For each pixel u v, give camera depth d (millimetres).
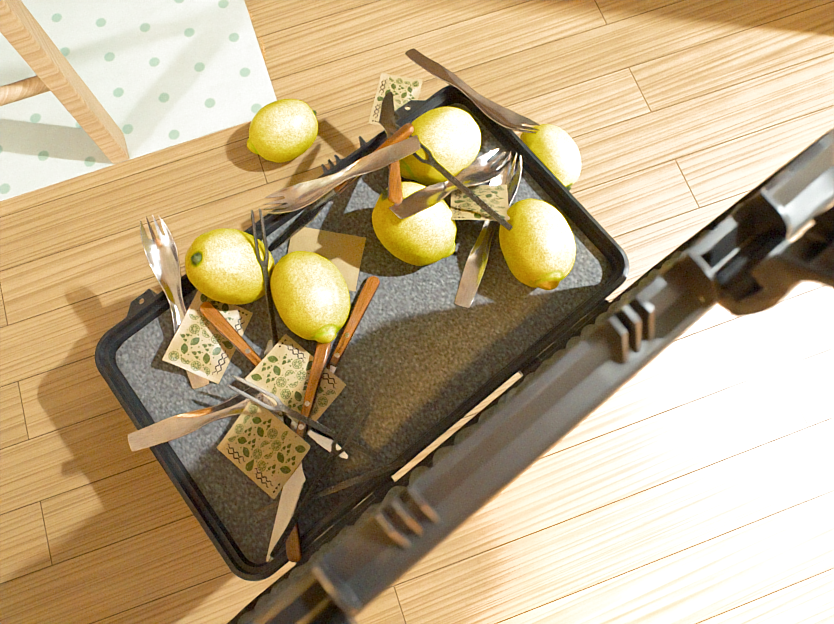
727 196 786
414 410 594
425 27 853
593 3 861
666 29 849
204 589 675
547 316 616
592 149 804
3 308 758
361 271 630
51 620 668
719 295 288
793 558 677
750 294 287
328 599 271
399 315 618
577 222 636
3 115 823
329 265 576
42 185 797
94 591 675
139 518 694
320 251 631
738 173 794
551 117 816
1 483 705
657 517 689
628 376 296
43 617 669
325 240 634
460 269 629
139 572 680
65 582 678
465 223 642
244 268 556
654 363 733
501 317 616
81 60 844
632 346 297
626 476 700
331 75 836
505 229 584
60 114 823
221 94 828
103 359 597
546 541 684
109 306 757
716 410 718
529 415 286
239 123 817
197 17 859
